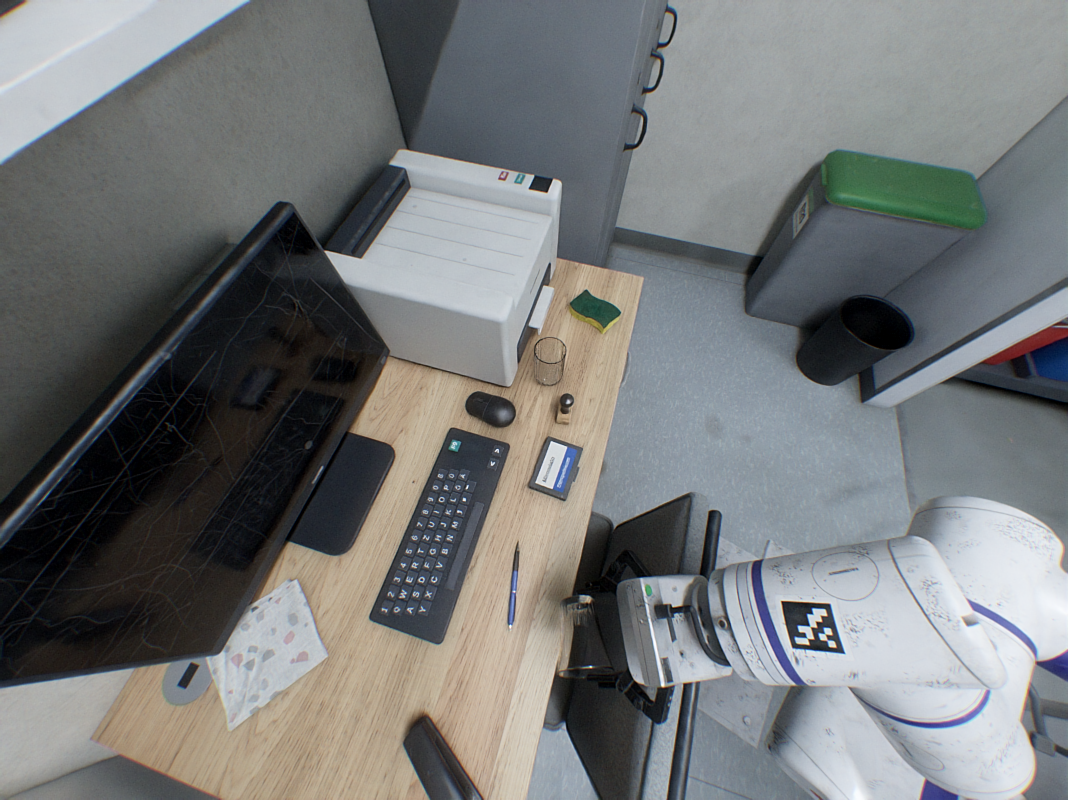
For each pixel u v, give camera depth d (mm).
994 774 293
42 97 170
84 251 420
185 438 402
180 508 414
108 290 449
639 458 1527
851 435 1581
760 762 1115
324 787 538
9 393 393
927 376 1421
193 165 499
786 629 302
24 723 481
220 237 557
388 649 613
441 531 677
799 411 1628
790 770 539
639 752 446
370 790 538
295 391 529
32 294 391
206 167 515
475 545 672
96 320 445
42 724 501
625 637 420
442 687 591
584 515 710
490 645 617
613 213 1397
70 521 327
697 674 361
